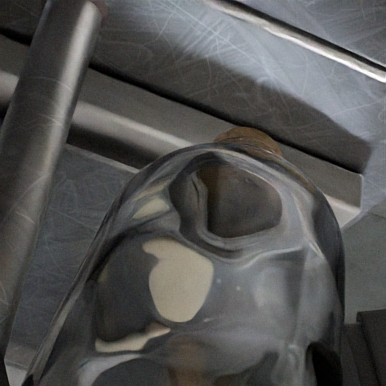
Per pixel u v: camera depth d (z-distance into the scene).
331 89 0.495
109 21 0.477
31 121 0.412
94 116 0.502
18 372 0.880
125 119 0.503
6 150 0.404
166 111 0.517
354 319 2.706
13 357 0.829
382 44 0.457
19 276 0.379
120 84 0.512
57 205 0.592
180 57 0.493
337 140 0.535
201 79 0.507
